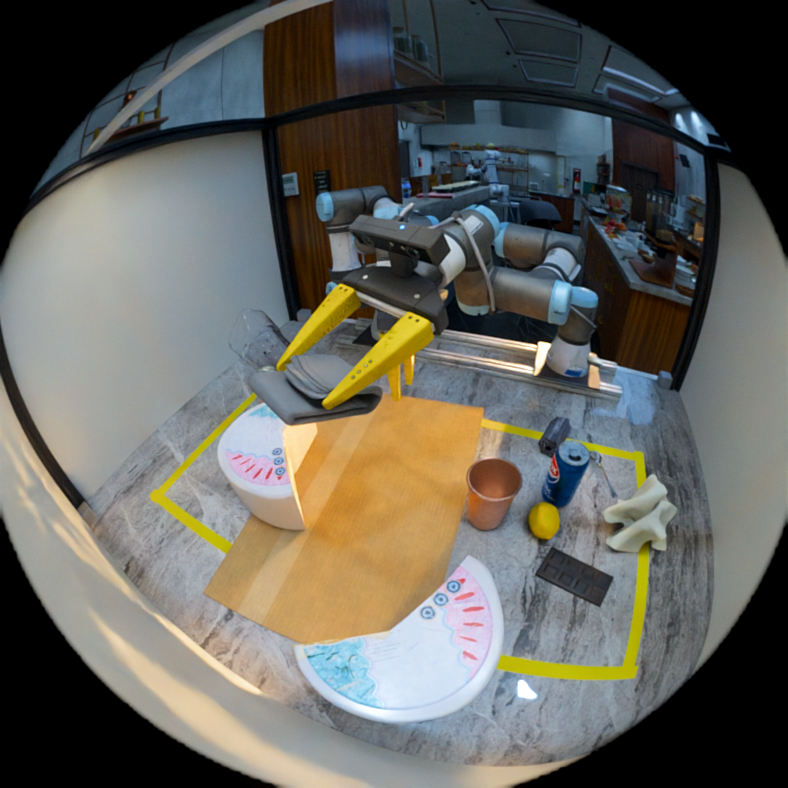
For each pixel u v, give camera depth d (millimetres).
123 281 617
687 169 4079
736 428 445
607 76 3603
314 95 1091
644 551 460
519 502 593
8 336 319
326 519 587
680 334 1632
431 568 502
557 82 5601
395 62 1480
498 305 492
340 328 1179
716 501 462
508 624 413
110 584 258
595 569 455
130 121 1672
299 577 493
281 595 465
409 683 280
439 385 891
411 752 255
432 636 327
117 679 59
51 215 346
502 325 3129
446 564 505
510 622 415
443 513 586
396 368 620
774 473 258
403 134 7023
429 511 591
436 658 304
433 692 270
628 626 358
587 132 6531
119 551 494
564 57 3585
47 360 454
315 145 1249
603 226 3180
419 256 344
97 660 58
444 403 826
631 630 350
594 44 2122
